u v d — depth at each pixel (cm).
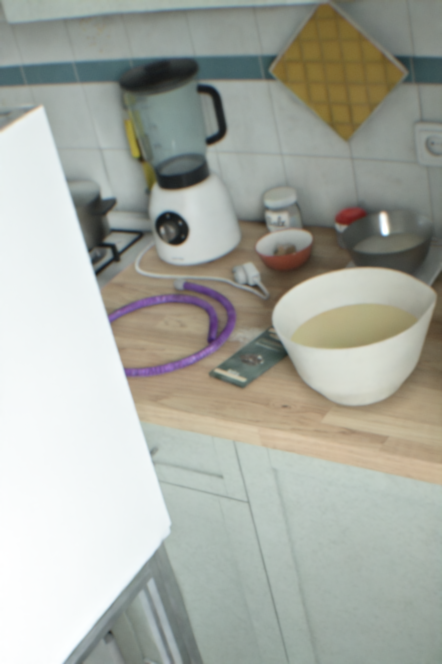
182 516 186.7
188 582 200.1
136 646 226.5
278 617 190.9
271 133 191.7
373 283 159.1
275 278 188.5
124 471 144.0
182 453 174.6
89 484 138.0
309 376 151.4
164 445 175.7
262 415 157.6
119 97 203.4
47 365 125.7
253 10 175.0
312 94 176.8
